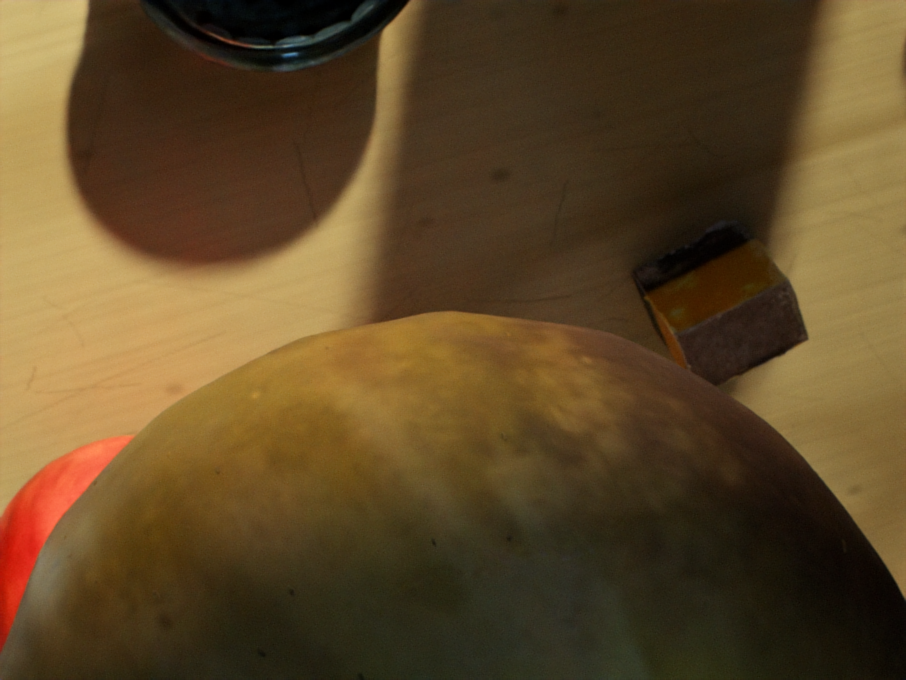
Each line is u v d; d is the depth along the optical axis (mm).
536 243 436
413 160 413
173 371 430
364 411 92
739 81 423
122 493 96
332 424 92
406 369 95
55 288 408
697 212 443
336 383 94
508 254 435
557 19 401
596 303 451
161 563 91
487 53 401
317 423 92
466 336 98
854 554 96
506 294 442
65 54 375
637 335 461
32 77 376
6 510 418
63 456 421
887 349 487
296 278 423
